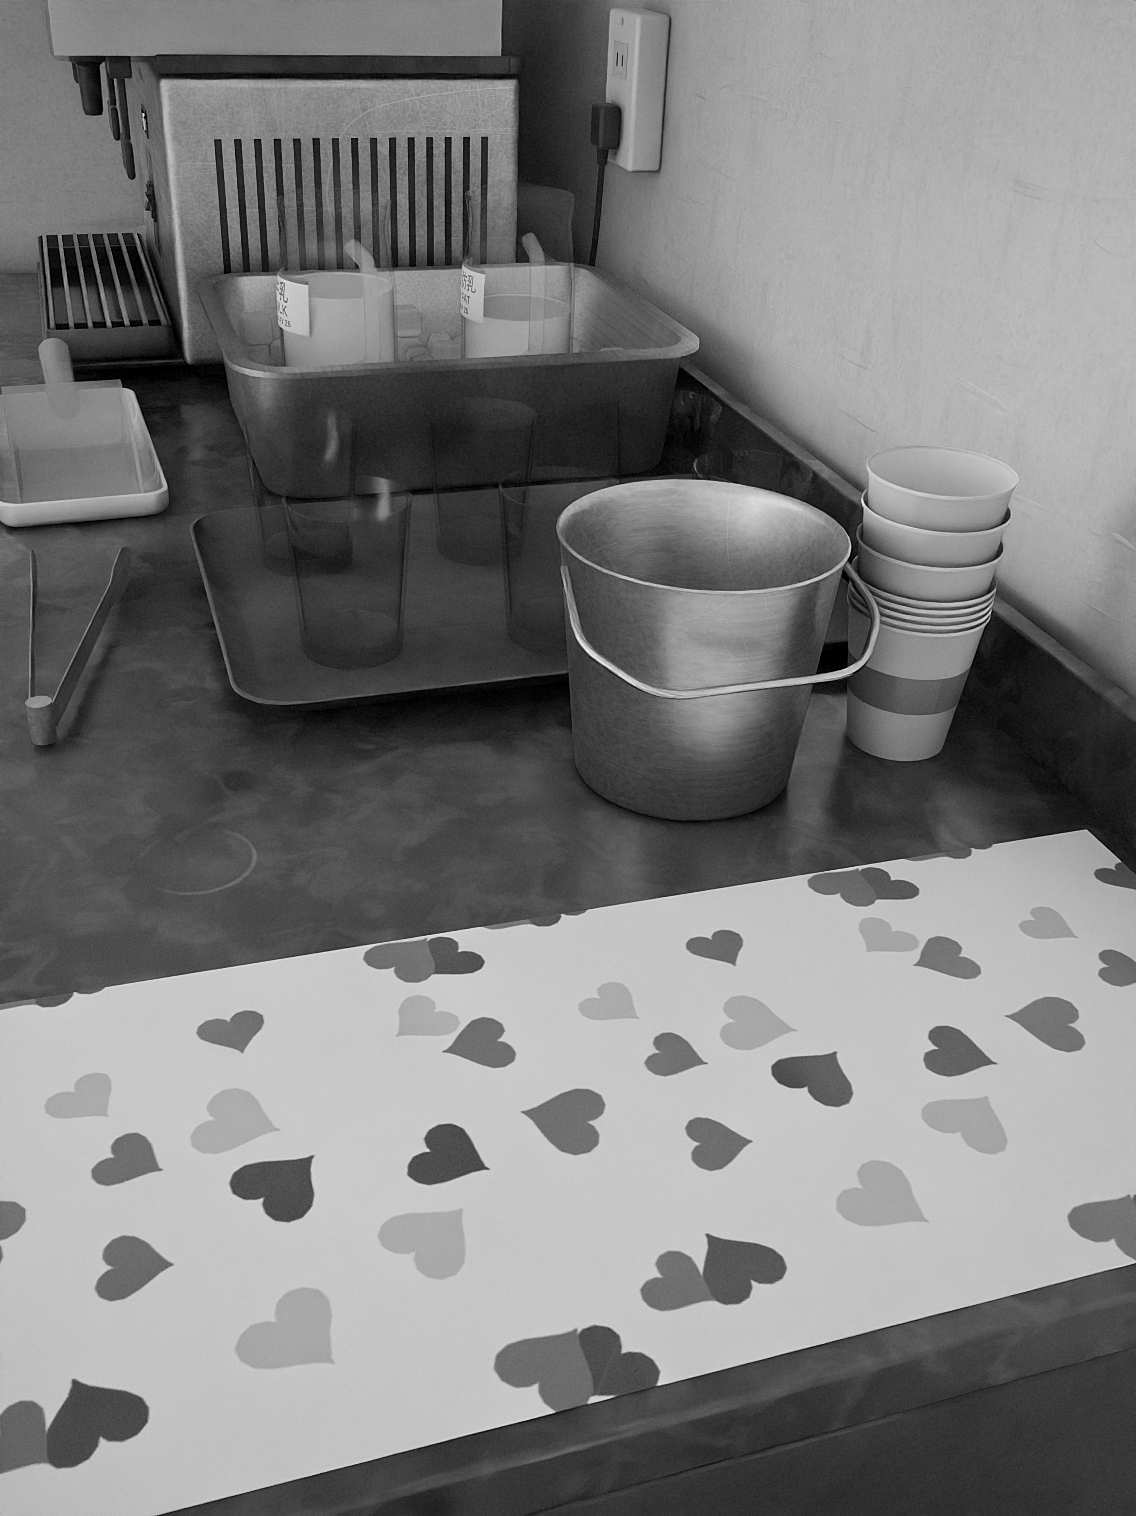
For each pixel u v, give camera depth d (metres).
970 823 0.737
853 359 0.991
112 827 0.707
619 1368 0.461
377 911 0.658
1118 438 0.747
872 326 0.962
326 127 1.225
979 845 0.720
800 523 0.746
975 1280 0.495
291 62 1.193
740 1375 0.461
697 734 0.695
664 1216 0.514
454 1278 0.488
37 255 1.632
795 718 0.719
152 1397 0.446
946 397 0.890
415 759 0.770
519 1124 0.549
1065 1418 0.519
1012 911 0.674
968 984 0.628
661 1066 0.578
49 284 1.380
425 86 1.233
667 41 1.210
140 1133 0.538
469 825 0.719
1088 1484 0.549
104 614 0.874
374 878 0.679
